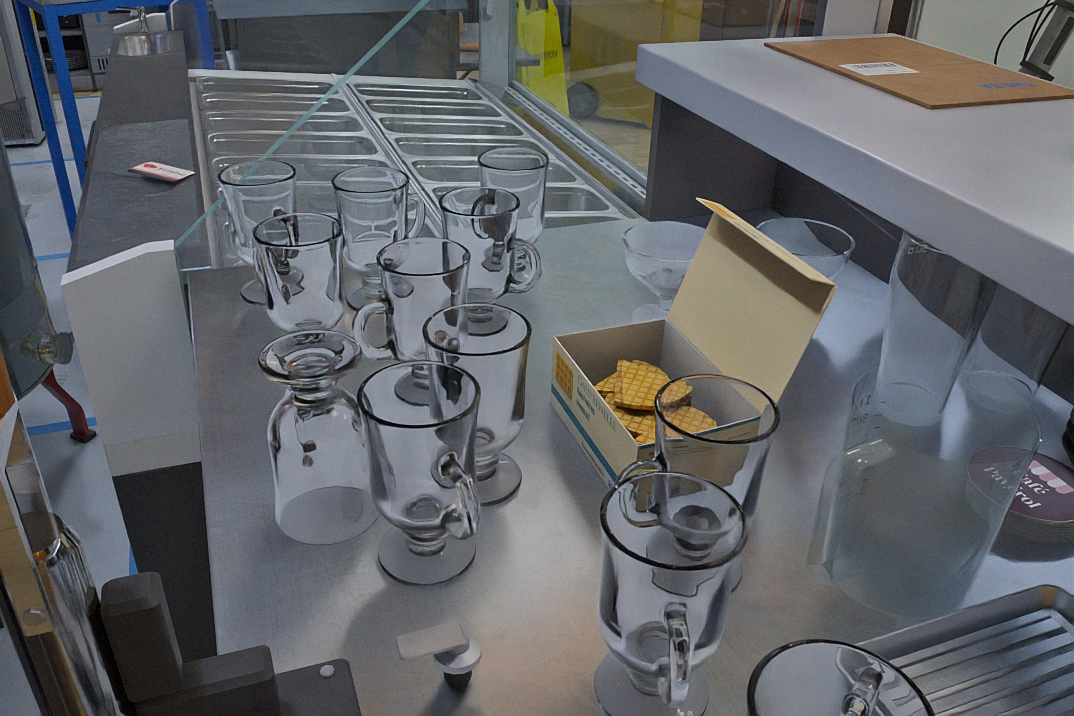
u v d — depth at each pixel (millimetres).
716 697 549
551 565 645
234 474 725
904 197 713
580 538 670
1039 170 722
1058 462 728
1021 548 671
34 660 419
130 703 469
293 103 2248
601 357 817
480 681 556
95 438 2388
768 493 721
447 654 535
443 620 598
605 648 581
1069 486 701
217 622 591
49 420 2453
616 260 1101
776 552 662
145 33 2259
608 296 1016
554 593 622
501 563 646
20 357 1792
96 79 5417
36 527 410
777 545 669
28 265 1821
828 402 839
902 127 817
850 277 1076
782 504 710
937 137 793
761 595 624
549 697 547
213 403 812
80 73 5326
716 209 746
